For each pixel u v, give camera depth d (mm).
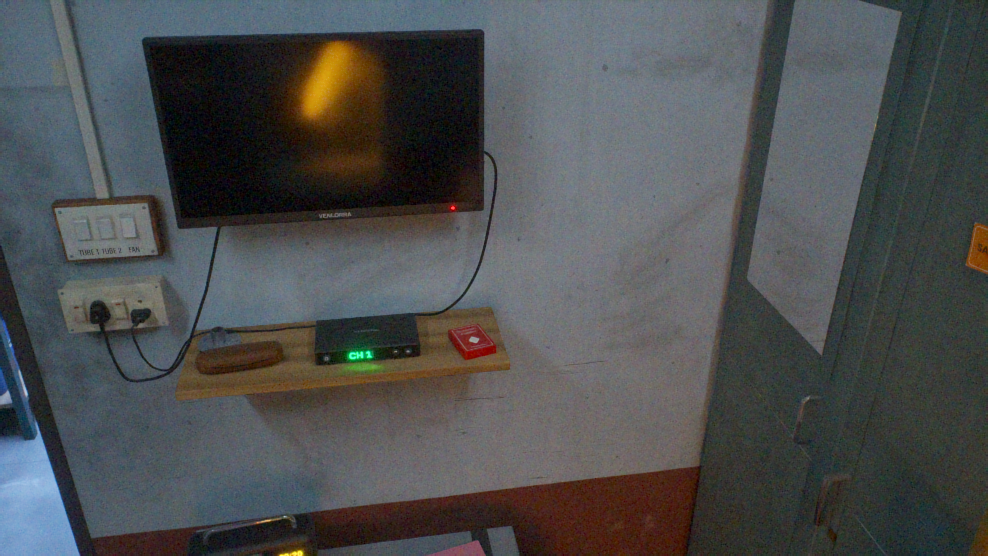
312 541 1679
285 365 1523
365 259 1635
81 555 1844
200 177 1372
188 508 1843
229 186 1389
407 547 1845
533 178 1619
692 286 1811
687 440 2024
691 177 1683
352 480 1891
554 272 1729
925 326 1156
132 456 1751
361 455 1862
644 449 2012
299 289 1639
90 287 1508
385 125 1389
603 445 1981
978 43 1023
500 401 1862
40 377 1623
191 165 1360
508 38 1482
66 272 1535
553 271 1728
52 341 1595
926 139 1130
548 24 1483
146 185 1486
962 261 1075
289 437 1802
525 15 1468
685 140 1641
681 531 2173
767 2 1539
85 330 1544
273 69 1313
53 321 1576
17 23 1326
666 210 1708
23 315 1559
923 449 1180
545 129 1576
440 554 1789
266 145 1368
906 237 1187
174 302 1603
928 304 1147
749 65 1591
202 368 1470
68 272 1536
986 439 1056
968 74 1044
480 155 1446
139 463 1763
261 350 1499
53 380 1634
